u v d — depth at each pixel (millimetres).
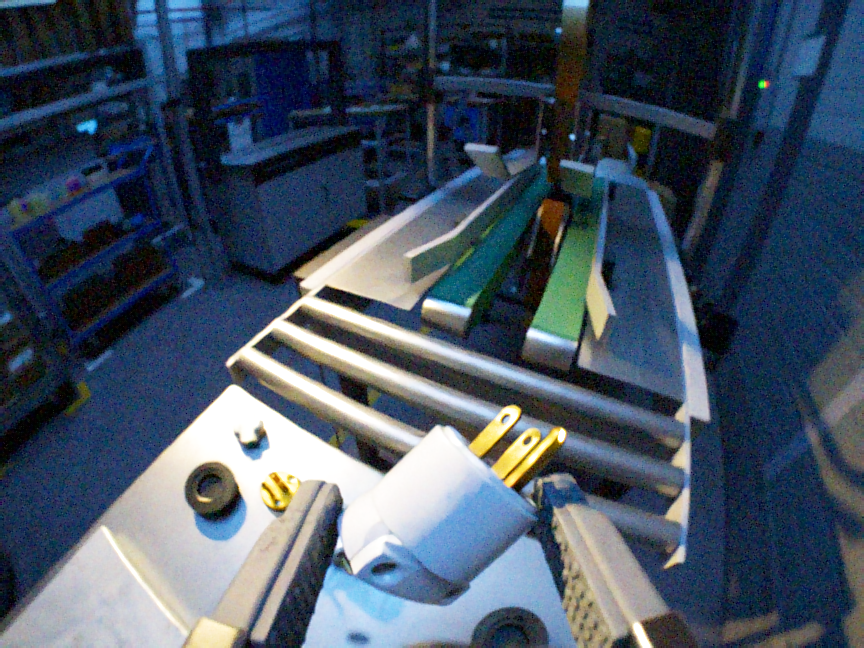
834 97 625
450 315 540
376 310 1911
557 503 78
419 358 476
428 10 656
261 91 4499
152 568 220
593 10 4143
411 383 420
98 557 201
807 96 776
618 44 4387
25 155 1285
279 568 57
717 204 1709
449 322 541
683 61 2633
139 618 171
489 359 449
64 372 1226
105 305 1672
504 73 3504
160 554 232
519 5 4729
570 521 70
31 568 662
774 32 960
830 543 417
